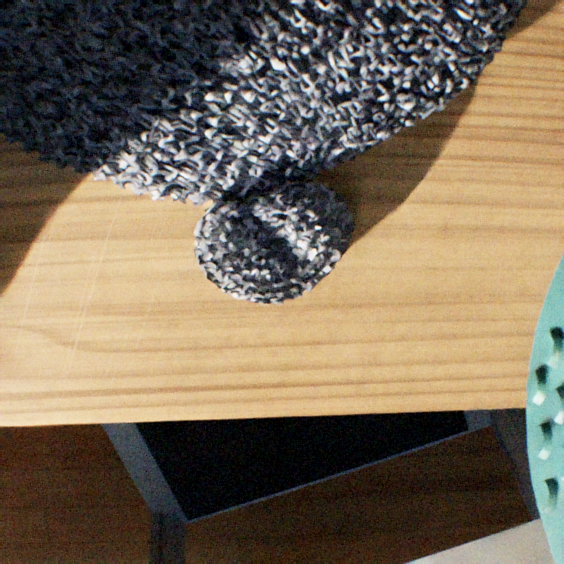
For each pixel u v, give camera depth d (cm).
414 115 24.4
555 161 25.4
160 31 20.4
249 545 154.8
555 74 23.8
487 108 24.4
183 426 109.1
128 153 22.8
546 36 23.1
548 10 22.7
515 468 112.5
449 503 152.7
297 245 25.2
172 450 111.0
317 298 27.6
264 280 25.8
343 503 150.9
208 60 20.7
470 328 28.5
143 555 154.7
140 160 22.9
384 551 157.9
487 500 153.0
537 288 27.8
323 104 22.0
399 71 21.5
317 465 113.8
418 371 29.3
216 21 20.1
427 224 26.4
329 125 22.5
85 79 20.9
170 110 21.9
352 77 21.4
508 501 153.5
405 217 26.2
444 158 25.2
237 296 26.4
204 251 25.0
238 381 29.1
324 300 27.6
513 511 155.0
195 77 21.0
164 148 22.5
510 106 24.4
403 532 155.7
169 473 113.0
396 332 28.4
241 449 111.6
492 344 28.9
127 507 148.3
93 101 21.3
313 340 28.4
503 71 23.7
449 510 153.6
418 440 112.7
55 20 19.9
